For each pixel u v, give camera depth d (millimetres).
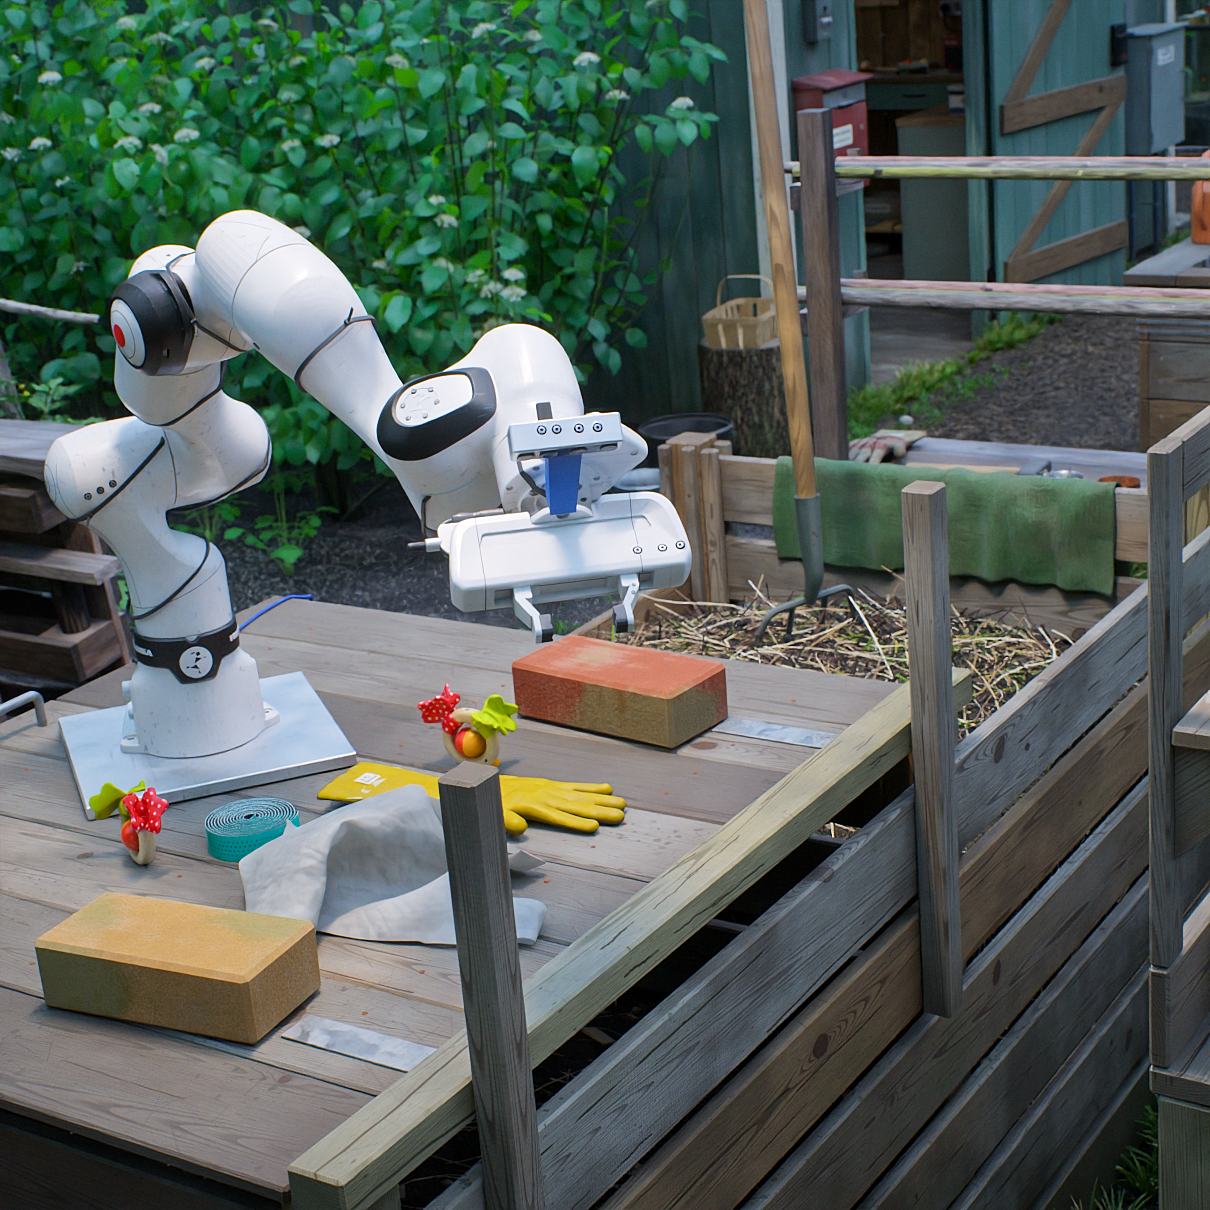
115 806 2303
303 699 2664
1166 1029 1933
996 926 2697
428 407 1888
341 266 6361
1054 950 2875
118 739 2589
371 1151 1690
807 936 2262
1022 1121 2880
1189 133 12223
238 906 2175
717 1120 2140
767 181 3256
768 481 3853
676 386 7553
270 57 6208
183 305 2109
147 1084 1861
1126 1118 3199
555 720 2553
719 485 3900
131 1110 1823
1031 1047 2843
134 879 2256
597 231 6886
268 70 6310
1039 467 4055
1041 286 3900
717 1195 2157
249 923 1977
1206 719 1849
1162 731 1845
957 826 2560
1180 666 1850
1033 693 2719
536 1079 2648
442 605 6085
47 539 4952
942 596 2364
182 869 2269
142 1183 1865
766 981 2195
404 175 6768
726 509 3920
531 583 1796
